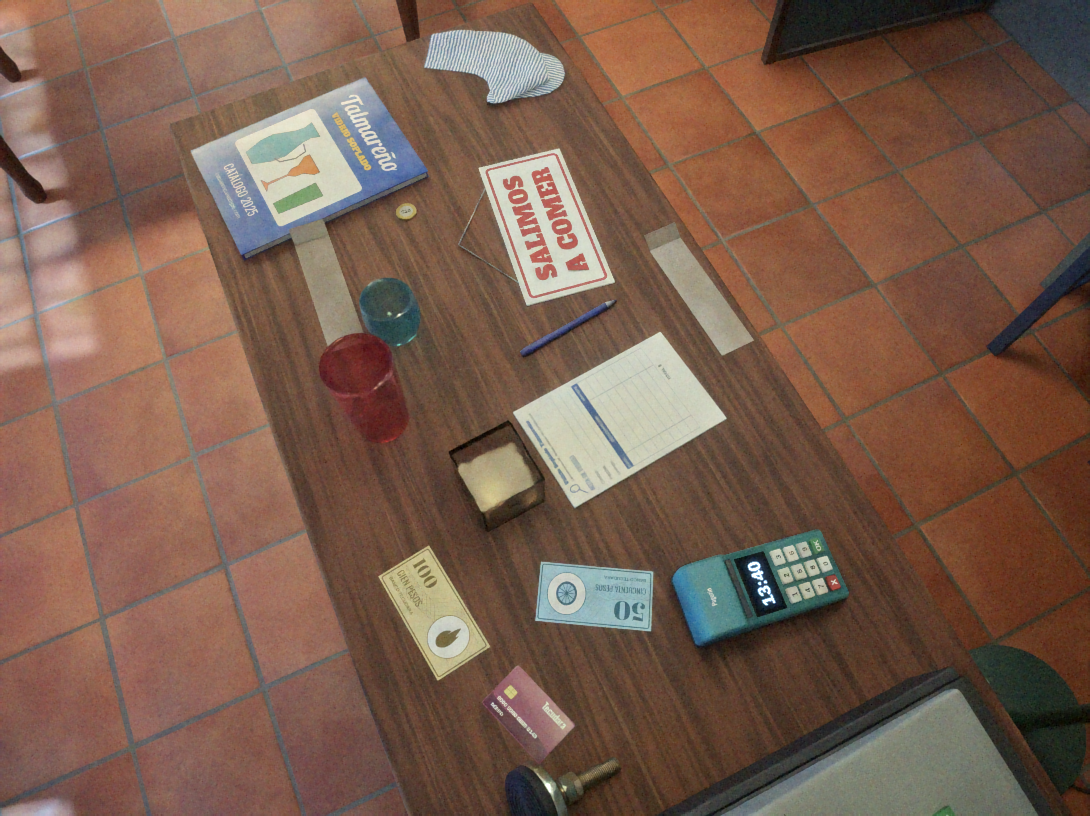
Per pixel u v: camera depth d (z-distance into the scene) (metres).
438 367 0.988
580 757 0.797
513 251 1.055
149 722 1.675
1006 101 2.395
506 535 0.896
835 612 0.854
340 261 1.057
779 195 2.247
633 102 2.405
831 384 1.992
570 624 0.853
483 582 0.874
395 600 0.866
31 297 2.145
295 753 1.647
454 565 0.882
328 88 1.193
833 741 0.702
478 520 0.904
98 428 1.971
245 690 1.702
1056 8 2.575
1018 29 2.531
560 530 0.897
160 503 1.885
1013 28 2.533
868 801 0.629
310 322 1.018
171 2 2.642
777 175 2.278
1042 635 1.722
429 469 0.931
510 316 1.017
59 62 2.531
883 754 0.652
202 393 2.008
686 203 2.239
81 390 2.019
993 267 2.135
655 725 0.808
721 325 1.006
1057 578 1.775
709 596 0.806
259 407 1.989
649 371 0.976
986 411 1.954
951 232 2.190
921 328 2.057
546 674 0.832
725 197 2.246
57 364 2.051
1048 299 1.808
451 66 1.205
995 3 2.585
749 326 1.006
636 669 0.832
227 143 1.134
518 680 0.829
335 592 0.871
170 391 2.012
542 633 0.850
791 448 0.935
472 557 0.886
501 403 0.965
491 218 1.084
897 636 0.841
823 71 2.453
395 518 0.906
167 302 2.126
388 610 0.862
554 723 0.810
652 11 2.580
